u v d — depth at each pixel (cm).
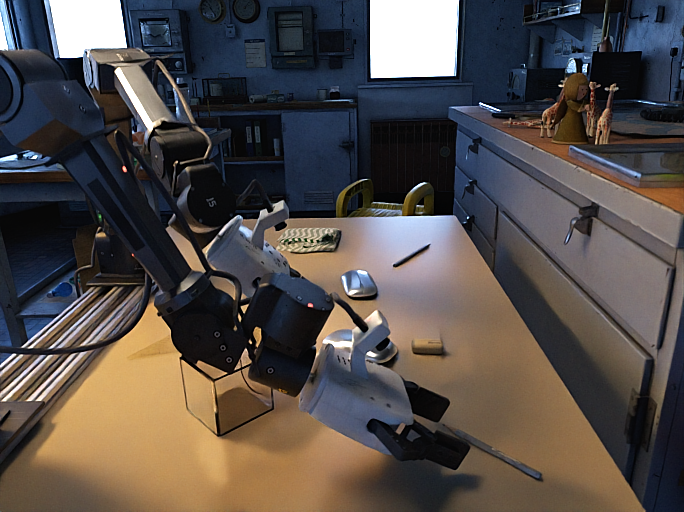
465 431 62.7
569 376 108.9
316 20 427.5
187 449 61.0
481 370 74.9
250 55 436.9
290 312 50.8
